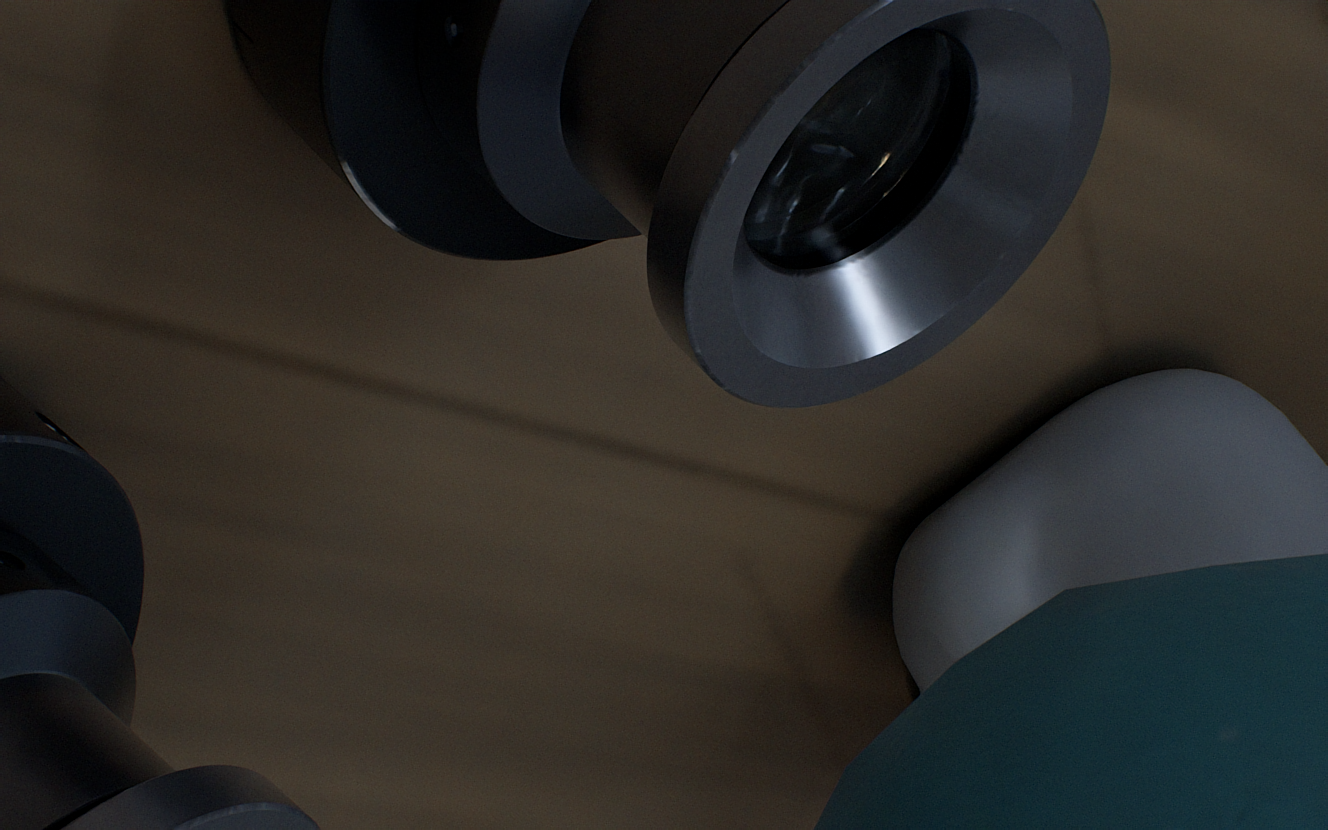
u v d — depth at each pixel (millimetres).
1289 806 63
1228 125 328
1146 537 324
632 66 235
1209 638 66
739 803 346
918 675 328
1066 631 68
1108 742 64
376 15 241
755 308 238
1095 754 64
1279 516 325
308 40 241
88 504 251
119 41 247
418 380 284
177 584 282
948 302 247
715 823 346
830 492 325
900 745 68
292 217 266
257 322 270
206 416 273
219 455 276
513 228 260
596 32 237
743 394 239
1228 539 323
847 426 321
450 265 279
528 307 287
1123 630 67
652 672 326
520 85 240
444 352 284
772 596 329
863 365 245
